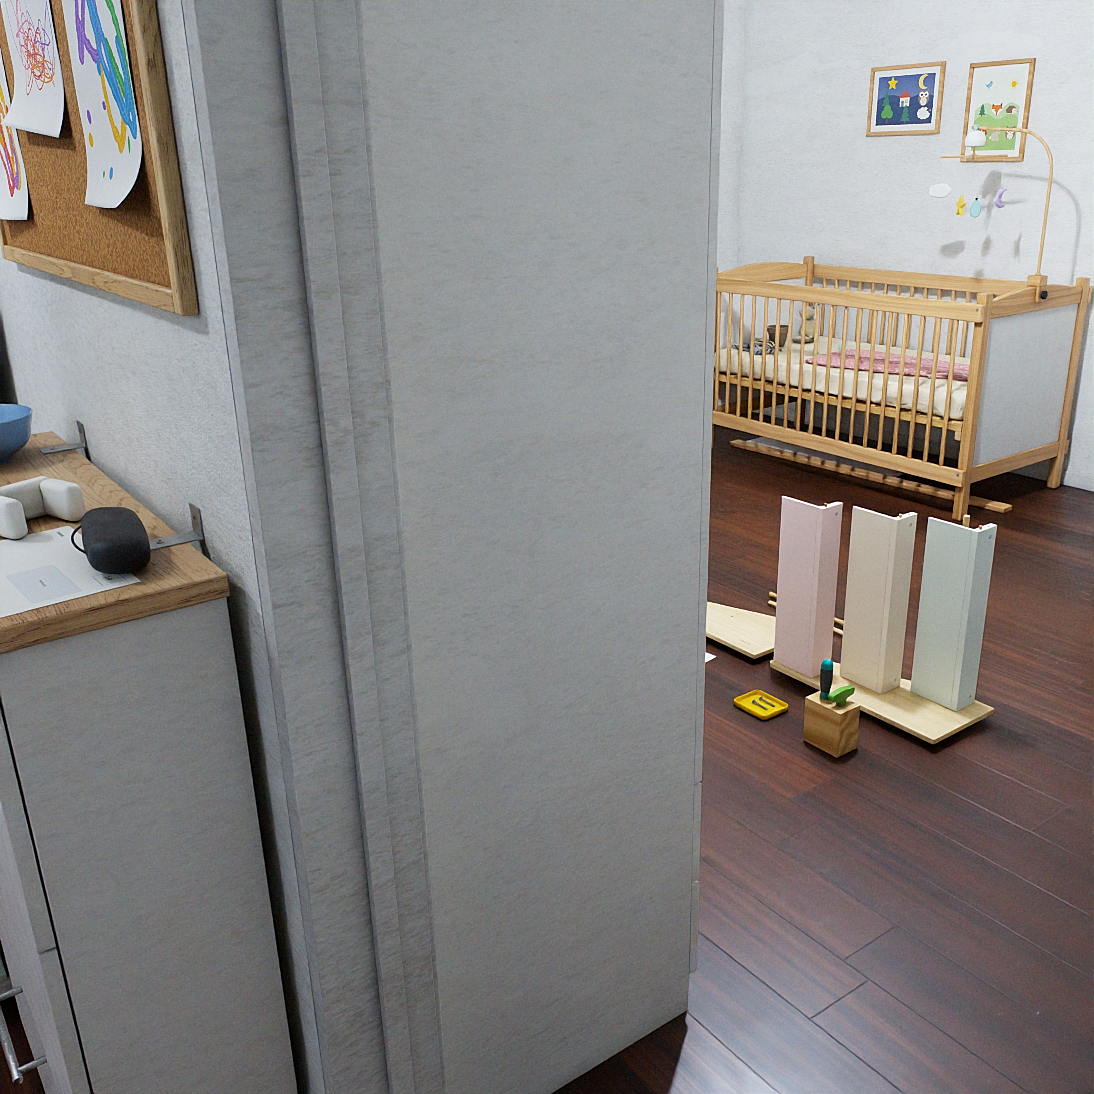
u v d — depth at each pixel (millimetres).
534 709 1478
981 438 4235
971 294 4877
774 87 5521
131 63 963
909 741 2724
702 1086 1738
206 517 1134
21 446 1474
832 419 5692
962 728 2728
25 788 1013
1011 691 2957
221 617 1082
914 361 4742
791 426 5815
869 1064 1771
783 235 5694
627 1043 1816
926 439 4302
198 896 1155
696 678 1661
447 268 1213
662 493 1508
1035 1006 1881
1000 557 3909
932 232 4968
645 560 1525
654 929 1773
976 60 4609
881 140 5078
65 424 1645
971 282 4796
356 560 1049
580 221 1301
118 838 1082
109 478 1392
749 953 2022
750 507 4526
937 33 4726
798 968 1982
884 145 5071
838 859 2282
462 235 1212
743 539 4159
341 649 1081
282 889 1223
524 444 1344
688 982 1872
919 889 2183
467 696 1402
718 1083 1743
